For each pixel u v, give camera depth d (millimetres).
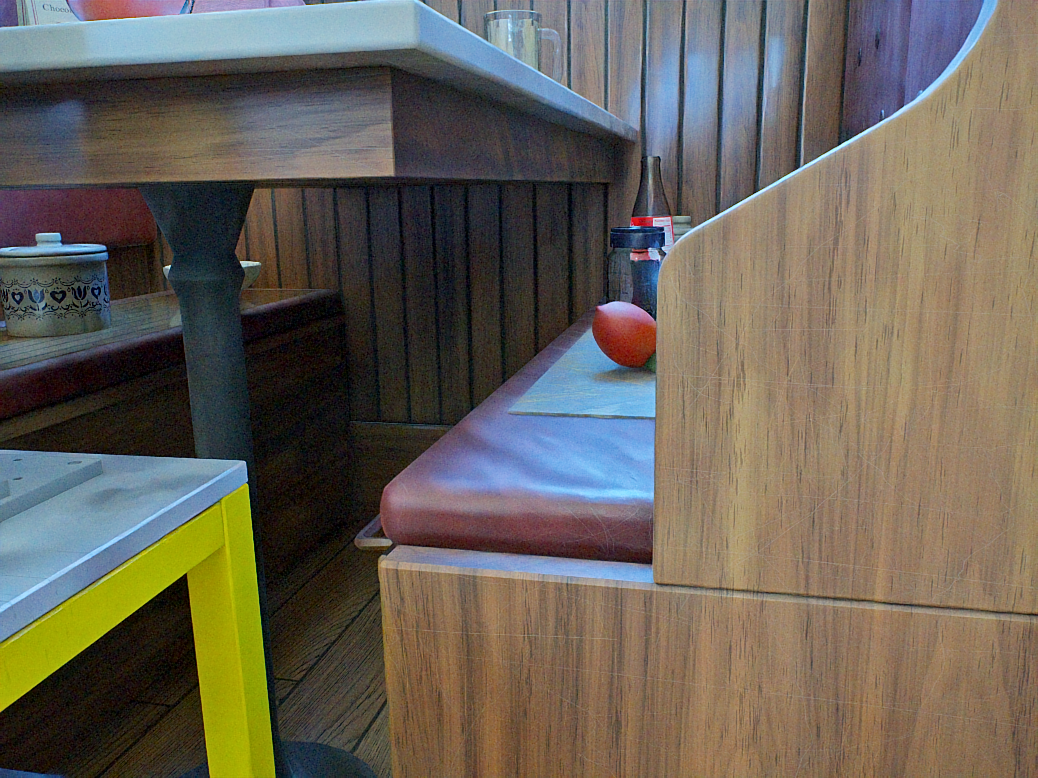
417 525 544
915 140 399
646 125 1517
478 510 533
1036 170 390
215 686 613
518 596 497
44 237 1160
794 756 481
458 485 543
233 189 755
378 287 1697
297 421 1541
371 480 1780
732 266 429
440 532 541
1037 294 401
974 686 449
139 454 1127
